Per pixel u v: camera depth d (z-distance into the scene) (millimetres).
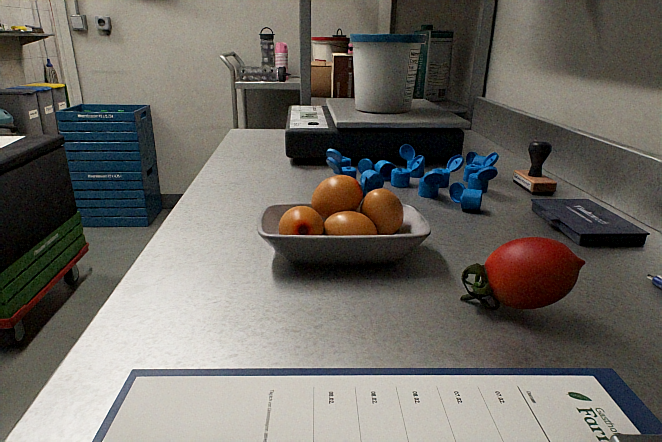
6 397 1451
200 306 384
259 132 1071
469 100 1158
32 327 1791
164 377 299
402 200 641
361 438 256
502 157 883
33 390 1480
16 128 4125
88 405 281
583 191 692
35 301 1707
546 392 292
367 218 454
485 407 279
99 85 2720
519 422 269
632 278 442
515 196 666
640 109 627
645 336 356
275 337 346
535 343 345
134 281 421
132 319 365
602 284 430
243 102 2742
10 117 4148
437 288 418
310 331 354
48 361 1609
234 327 357
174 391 287
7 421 1363
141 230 2680
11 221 1578
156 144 2865
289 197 645
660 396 297
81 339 341
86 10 2574
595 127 720
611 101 684
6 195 1552
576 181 709
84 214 2676
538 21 890
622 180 609
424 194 653
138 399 281
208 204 613
